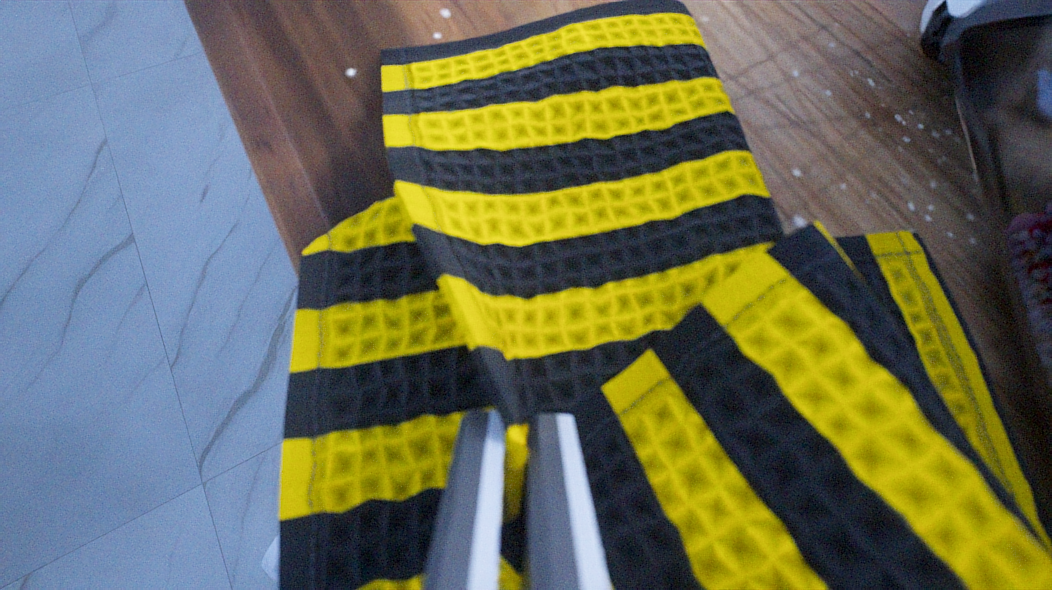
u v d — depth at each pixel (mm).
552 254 122
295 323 116
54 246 1042
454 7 171
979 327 131
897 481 70
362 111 148
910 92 168
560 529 61
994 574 63
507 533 84
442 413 107
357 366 111
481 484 68
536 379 107
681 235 125
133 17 1343
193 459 886
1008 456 113
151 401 923
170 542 829
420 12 168
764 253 92
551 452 77
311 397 108
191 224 1087
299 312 117
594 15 156
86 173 1124
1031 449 118
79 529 828
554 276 120
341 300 117
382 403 108
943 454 72
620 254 124
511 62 148
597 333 115
